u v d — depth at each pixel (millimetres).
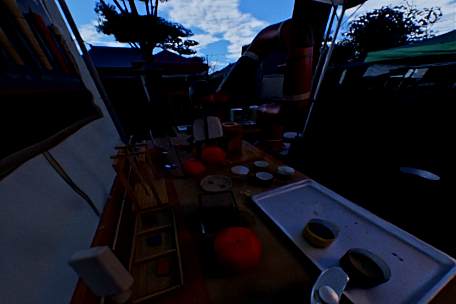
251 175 564
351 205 406
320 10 1108
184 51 24441
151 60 3927
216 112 572
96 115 713
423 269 273
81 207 430
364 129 3383
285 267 281
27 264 252
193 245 322
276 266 283
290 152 2329
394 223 1155
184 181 536
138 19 14859
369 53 3916
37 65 364
